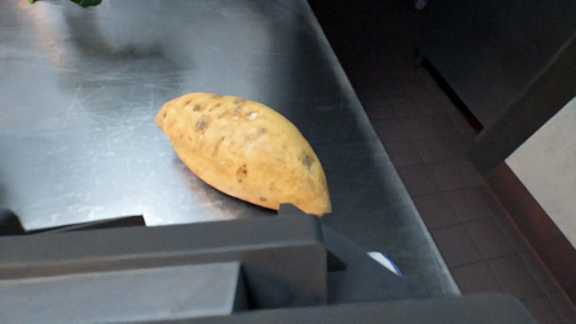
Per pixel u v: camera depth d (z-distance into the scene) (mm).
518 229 1230
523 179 1186
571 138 1002
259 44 276
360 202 183
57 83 218
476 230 1211
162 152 190
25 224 154
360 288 63
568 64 983
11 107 200
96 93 216
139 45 256
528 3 1140
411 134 1513
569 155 1015
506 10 1228
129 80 228
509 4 1213
